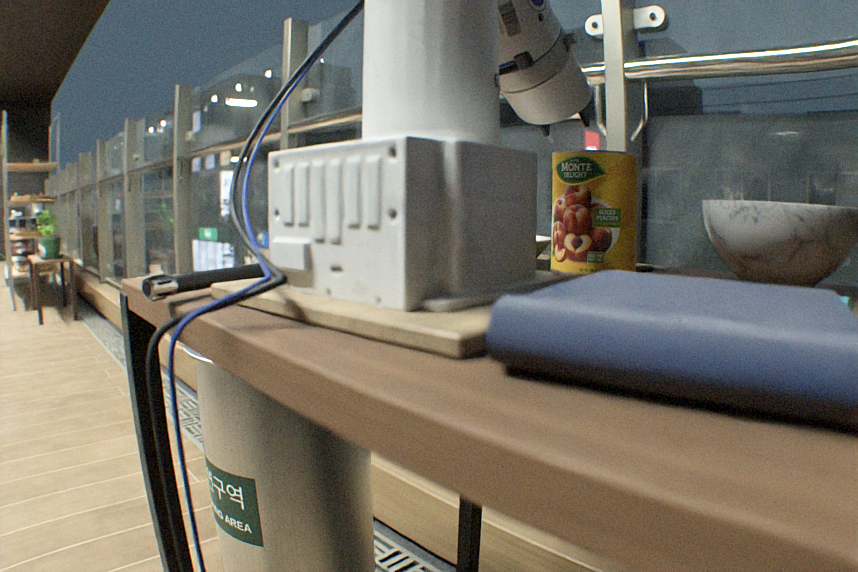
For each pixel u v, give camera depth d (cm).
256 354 21.9
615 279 21.3
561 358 16.0
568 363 15.9
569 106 43.8
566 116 44.8
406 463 15.5
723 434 12.2
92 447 156.9
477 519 73.0
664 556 9.7
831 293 17.6
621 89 84.6
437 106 27.3
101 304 361.4
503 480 12.8
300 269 27.3
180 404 202.8
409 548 117.5
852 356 10.9
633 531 10.2
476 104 28.0
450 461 14.1
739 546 8.5
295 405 19.9
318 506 62.4
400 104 27.6
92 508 121.7
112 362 252.9
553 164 45.2
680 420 13.4
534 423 13.7
